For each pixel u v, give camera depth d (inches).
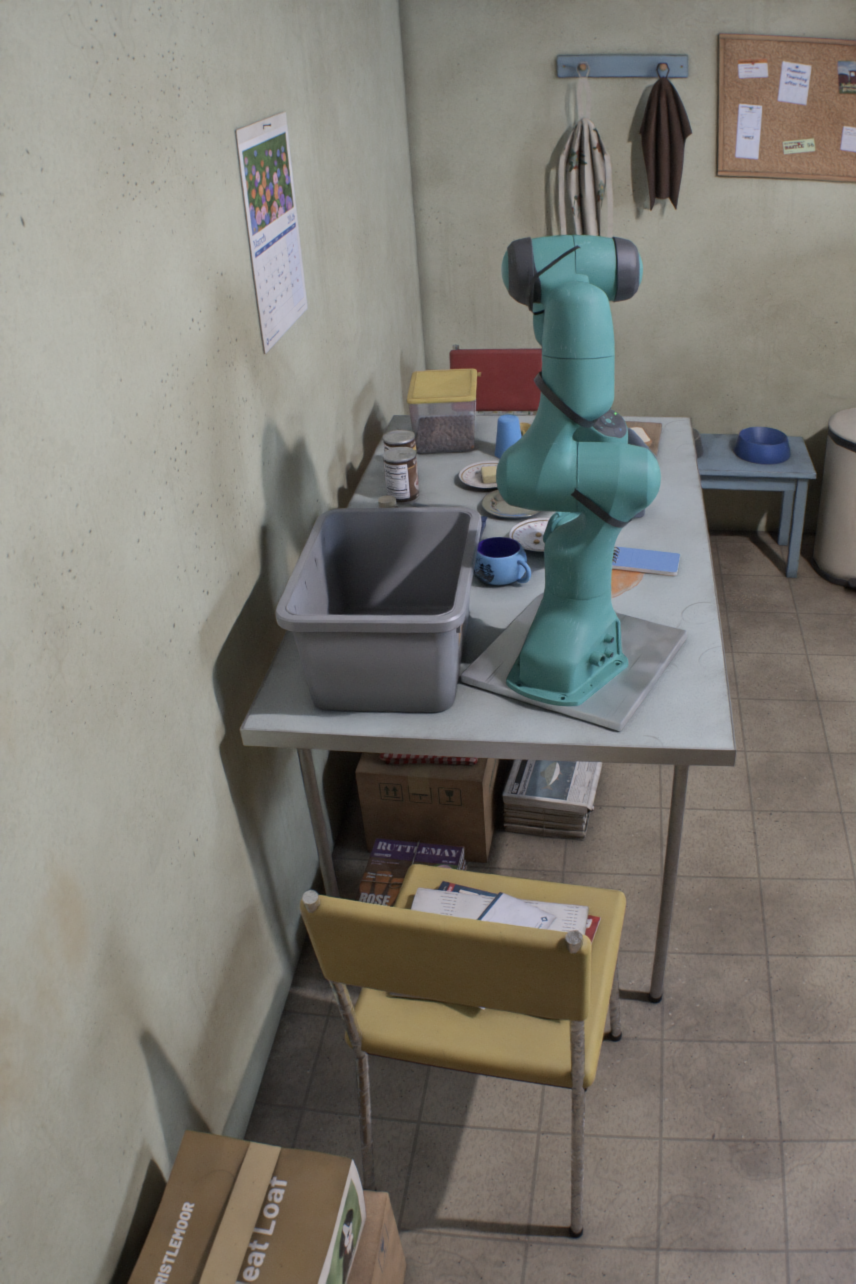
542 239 60.18
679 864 93.91
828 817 97.32
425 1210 67.03
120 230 50.63
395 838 96.11
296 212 79.39
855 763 103.47
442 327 135.44
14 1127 41.76
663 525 86.59
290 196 77.60
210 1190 51.52
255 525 74.44
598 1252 63.44
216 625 67.51
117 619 53.25
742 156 116.82
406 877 70.73
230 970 70.55
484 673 69.41
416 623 61.96
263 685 70.83
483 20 112.24
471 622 75.88
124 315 52.02
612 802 101.52
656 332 131.70
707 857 94.36
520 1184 68.40
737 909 88.77
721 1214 64.93
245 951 73.71
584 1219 65.67
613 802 101.51
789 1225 63.53
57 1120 45.68
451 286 132.08
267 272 73.57
